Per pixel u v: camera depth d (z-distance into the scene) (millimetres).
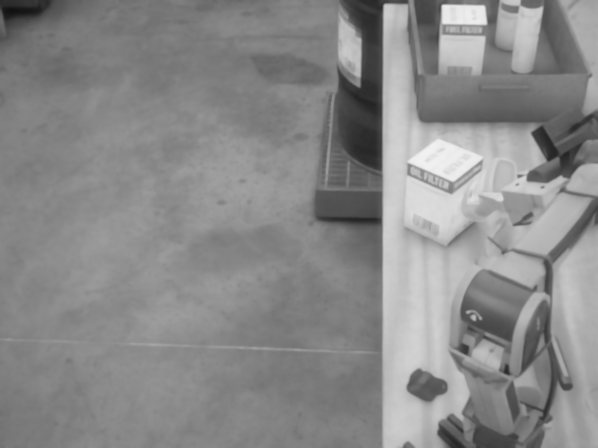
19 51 4415
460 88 2015
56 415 2613
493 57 2304
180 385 2693
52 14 4738
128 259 3158
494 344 996
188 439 2535
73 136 3798
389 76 2248
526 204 1235
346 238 3225
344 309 2936
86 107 3983
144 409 2623
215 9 4752
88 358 2788
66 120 3900
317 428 2556
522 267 954
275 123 3848
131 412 2616
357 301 2965
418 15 2445
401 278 1653
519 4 2248
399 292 1623
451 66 2185
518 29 2151
